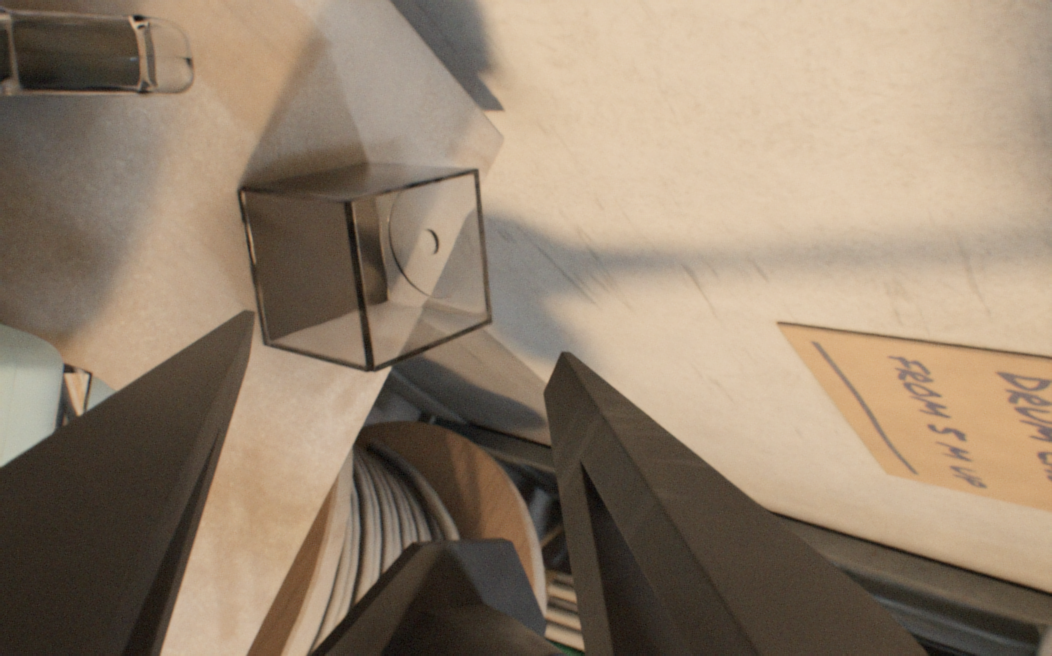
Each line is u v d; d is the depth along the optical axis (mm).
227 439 433
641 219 623
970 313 559
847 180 486
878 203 494
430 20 512
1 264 347
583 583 129
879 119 432
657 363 884
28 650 70
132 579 80
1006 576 1059
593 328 869
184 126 395
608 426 124
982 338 581
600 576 124
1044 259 479
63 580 77
